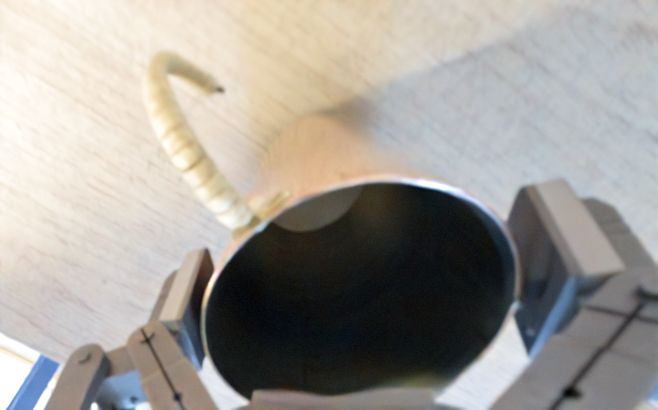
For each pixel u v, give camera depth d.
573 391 0.050
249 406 0.076
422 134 0.165
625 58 0.137
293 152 0.120
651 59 0.136
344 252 0.177
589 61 0.140
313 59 0.155
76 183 0.212
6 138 0.202
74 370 0.102
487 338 0.097
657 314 0.056
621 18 0.131
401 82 0.155
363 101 0.161
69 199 0.219
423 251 0.128
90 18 0.161
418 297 0.127
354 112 0.165
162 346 0.095
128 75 0.172
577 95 0.147
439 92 0.154
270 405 0.074
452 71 0.149
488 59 0.145
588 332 0.059
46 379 0.682
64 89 0.181
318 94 0.163
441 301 0.116
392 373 0.126
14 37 0.171
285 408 0.072
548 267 0.074
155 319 0.112
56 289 0.269
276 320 0.159
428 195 0.118
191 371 0.078
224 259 0.094
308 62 0.156
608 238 0.073
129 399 0.110
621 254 0.070
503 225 0.076
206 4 0.150
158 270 0.241
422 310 0.124
